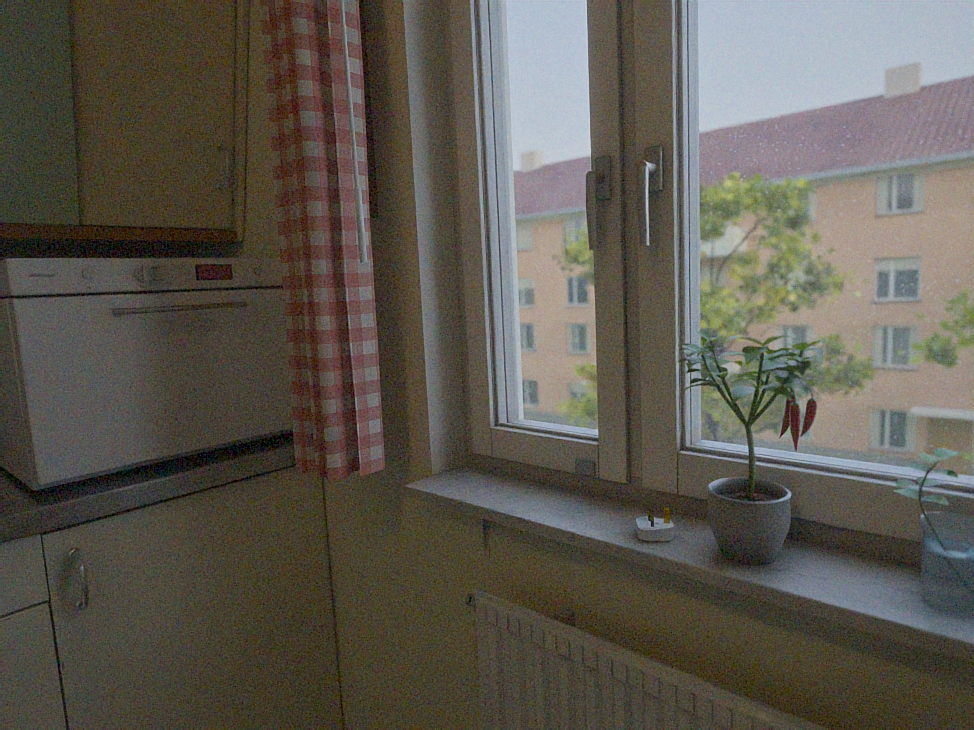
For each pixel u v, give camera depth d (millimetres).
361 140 1118
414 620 1363
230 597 1375
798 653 811
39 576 1110
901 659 731
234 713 1395
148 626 1251
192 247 1800
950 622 654
